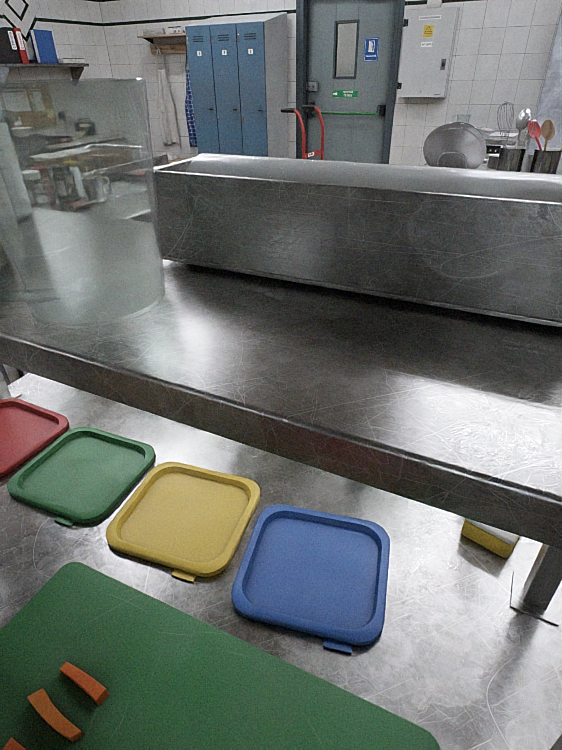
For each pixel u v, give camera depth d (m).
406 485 0.220
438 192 0.318
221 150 5.360
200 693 0.450
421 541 0.607
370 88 4.984
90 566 0.585
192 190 0.372
